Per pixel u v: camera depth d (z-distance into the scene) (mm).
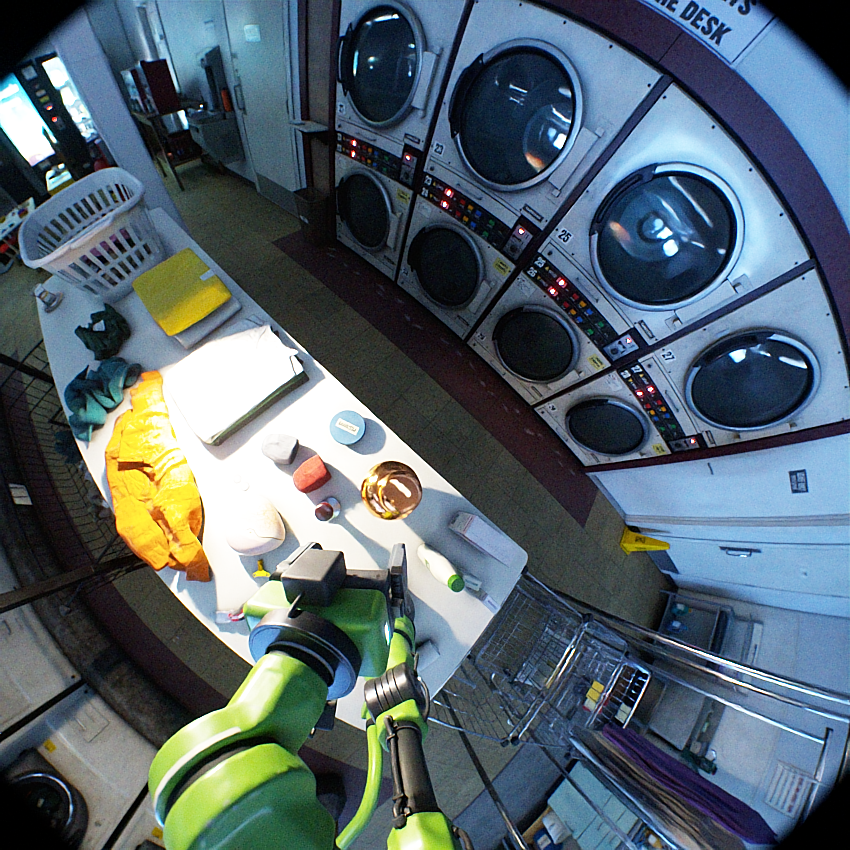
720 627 1118
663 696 1027
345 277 1724
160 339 477
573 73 282
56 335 336
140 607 756
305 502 511
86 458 339
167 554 357
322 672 82
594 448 1608
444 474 1530
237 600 402
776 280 321
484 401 1780
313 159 1143
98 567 362
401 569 157
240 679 833
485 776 355
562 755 1106
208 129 924
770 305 377
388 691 217
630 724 1195
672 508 1472
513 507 1617
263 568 442
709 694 426
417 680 243
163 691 625
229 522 445
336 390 602
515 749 1065
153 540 342
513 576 608
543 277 1028
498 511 1574
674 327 734
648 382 1001
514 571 613
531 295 1152
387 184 1082
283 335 596
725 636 1026
